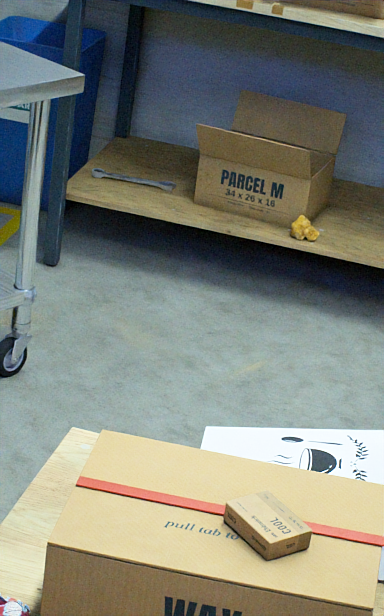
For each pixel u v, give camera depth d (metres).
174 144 4.992
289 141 4.634
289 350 4.223
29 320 3.847
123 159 4.803
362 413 3.941
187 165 4.824
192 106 4.963
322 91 4.828
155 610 1.572
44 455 3.559
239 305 4.451
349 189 4.812
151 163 4.800
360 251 4.353
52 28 4.949
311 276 4.708
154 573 1.553
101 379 3.935
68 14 4.215
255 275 4.662
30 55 3.684
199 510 1.650
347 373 4.139
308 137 4.617
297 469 1.757
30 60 3.645
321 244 4.364
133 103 5.013
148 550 1.570
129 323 4.253
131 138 4.995
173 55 4.913
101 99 5.037
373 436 1.966
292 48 4.800
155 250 4.741
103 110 5.050
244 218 4.472
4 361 3.848
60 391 3.850
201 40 4.869
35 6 4.971
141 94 4.994
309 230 4.352
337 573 1.573
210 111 4.954
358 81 4.784
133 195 4.530
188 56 4.901
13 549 1.809
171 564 1.552
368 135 4.844
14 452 3.554
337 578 1.565
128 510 1.635
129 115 4.961
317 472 1.756
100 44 4.847
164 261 4.673
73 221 4.873
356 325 4.425
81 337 4.138
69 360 4.008
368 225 4.547
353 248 4.367
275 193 4.422
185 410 3.842
